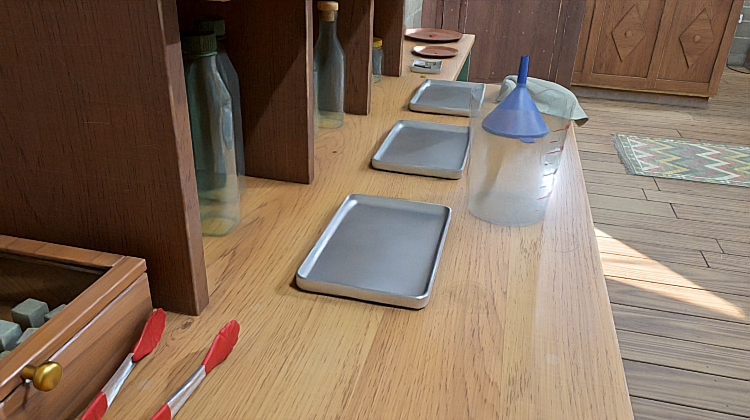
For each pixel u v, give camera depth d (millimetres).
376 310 539
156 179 467
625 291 2158
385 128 1003
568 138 990
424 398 443
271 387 447
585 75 4459
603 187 3006
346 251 624
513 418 428
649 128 3910
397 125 988
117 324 446
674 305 2089
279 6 689
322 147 911
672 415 1618
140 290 470
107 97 445
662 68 4326
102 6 413
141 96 437
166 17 412
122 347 457
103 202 490
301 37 698
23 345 374
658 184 3067
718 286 2211
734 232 2609
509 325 526
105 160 471
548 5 3676
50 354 380
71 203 499
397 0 1251
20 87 459
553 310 549
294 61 713
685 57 4253
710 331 1962
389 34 1286
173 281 510
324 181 795
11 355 365
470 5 3736
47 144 477
